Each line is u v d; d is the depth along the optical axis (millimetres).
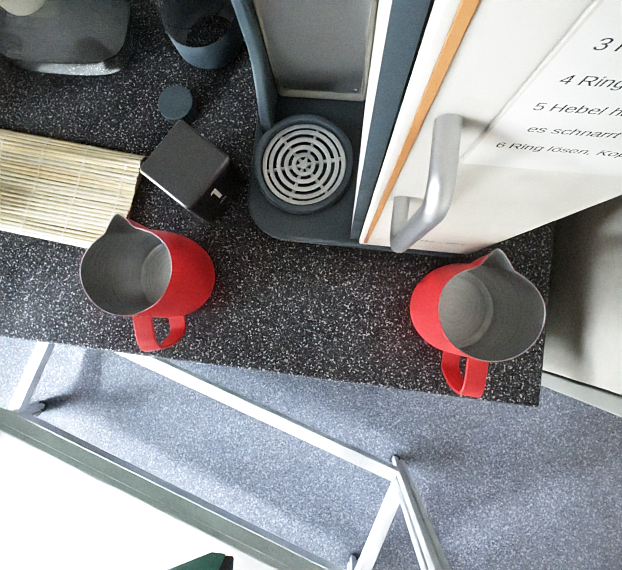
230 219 425
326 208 391
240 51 435
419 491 1252
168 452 1323
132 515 566
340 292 411
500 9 77
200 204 374
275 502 1286
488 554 1225
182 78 439
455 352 321
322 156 397
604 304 385
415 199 212
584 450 1221
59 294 436
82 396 1358
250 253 421
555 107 106
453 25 82
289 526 1278
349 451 1142
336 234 391
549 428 1232
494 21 80
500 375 394
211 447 1313
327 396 1292
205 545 555
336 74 350
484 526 1231
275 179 393
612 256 381
